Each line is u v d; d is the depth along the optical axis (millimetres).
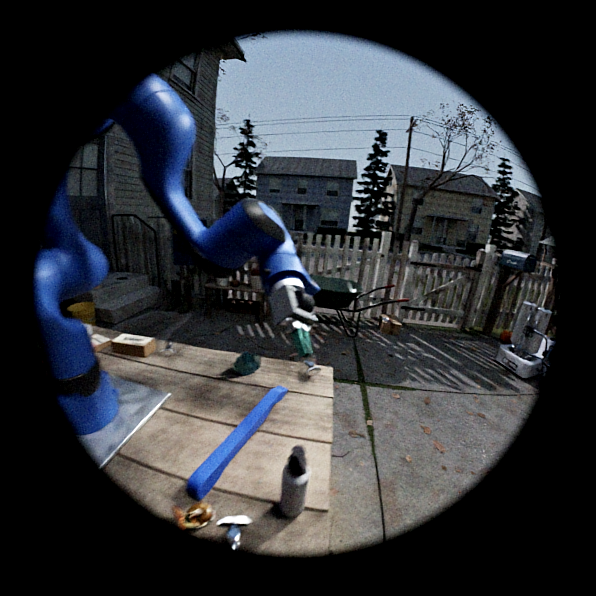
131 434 436
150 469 380
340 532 853
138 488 335
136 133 313
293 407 580
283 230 439
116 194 3197
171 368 685
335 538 825
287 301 388
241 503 348
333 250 3098
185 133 343
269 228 409
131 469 369
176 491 350
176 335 2428
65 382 369
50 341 340
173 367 690
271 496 366
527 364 1902
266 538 294
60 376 365
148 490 338
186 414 527
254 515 331
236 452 429
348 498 1017
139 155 340
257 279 2693
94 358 439
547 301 2466
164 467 390
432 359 2317
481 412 1578
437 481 1080
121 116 297
